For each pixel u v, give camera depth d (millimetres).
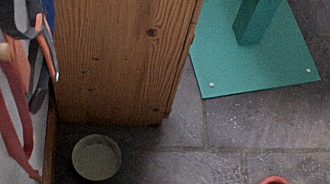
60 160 1649
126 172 1659
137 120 1702
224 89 1859
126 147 1703
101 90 1491
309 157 1776
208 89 1851
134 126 1753
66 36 1218
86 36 1221
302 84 1931
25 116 741
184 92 1846
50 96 1569
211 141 1760
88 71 1383
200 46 1943
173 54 1310
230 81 1880
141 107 1606
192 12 1155
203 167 1706
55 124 1613
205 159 1722
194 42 1949
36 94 770
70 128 1718
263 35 1942
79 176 1630
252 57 1949
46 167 1456
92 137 1652
